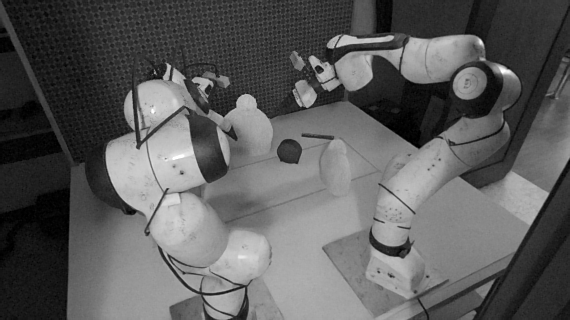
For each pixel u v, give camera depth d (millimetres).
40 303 1910
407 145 1792
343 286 1128
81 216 1415
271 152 1764
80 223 1383
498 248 1241
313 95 1163
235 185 1556
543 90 2270
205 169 520
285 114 2205
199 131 518
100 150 513
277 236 1307
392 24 2888
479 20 1697
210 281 855
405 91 3181
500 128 762
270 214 1403
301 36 1864
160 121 553
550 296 460
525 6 1791
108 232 1340
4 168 2231
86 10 1399
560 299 448
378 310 1043
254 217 1391
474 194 1476
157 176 509
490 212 1387
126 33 1503
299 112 2109
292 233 1318
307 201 1461
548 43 2038
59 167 2373
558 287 446
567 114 3514
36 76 1446
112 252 1260
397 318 1039
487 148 786
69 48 1443
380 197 915
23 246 2243
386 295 1083
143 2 1468
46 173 2358
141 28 1517
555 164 2841
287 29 1809
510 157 2568
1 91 2003
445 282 1130
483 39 1780
